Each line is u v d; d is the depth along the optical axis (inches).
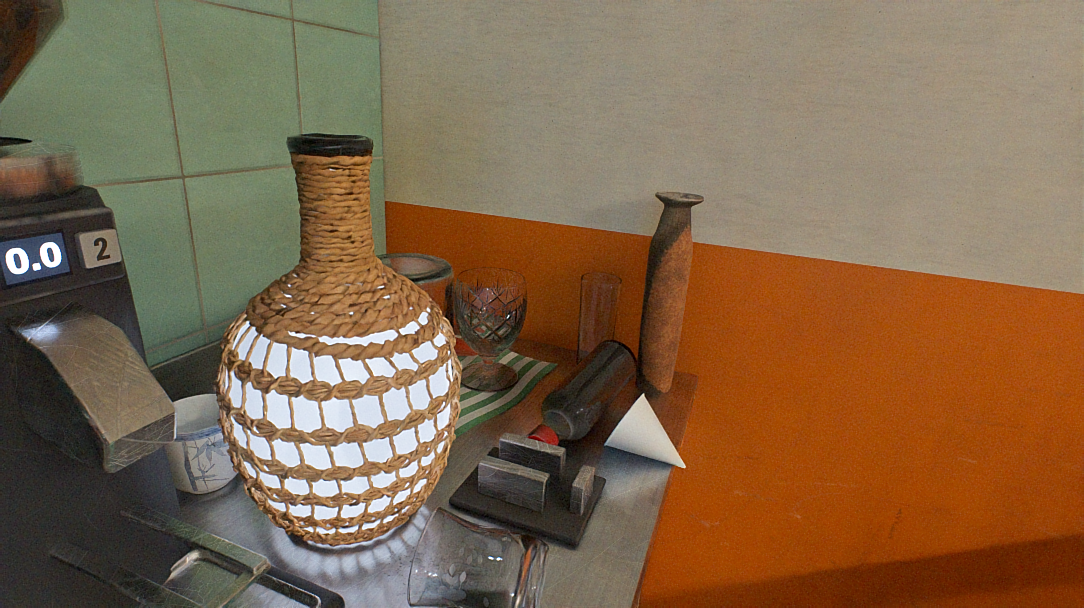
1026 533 32.18
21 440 13.44
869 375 32.84
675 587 42.21
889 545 35.30
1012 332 29.62
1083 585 31.86
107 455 12.53
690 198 31.56
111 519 15.75
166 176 26.08
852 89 29.13
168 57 25.23
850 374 33.22
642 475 26.24
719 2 30.21
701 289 35.02
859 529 35.72
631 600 19.52
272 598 17.32
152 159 25.35
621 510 23.87
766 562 38.81
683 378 36.08
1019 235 28.31
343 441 17.58
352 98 36.63
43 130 21.36
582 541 22.04
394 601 18.93
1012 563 32.92
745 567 39.52
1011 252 28.64
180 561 18.15
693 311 35.61
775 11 29.39
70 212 13.40
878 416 33.32
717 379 36.32
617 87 33.40
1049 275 28.33
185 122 26.48
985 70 26.95
